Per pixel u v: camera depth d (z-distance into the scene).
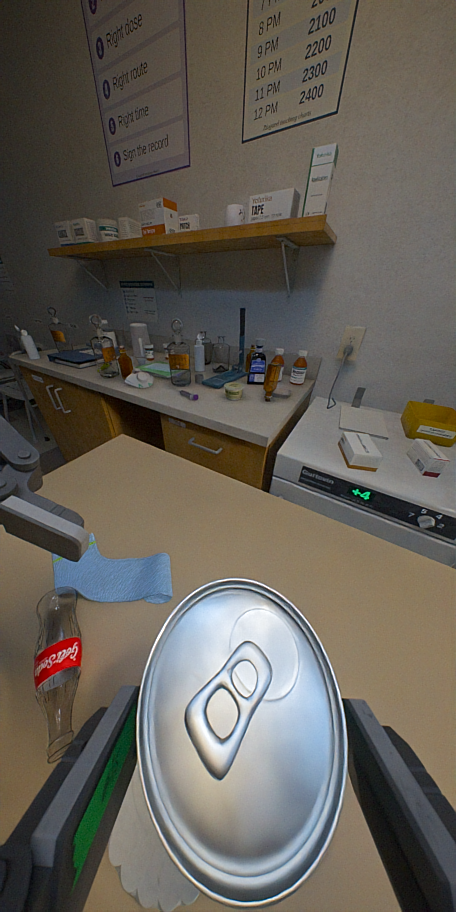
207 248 0.924
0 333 2.623
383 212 0.702
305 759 0.057
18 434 0.119
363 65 0.598
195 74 0.769
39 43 0.968
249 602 0.085
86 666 0.304
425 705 0.282
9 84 1.125
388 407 0.950
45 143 1.178
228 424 0.662
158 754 0.059
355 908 0.187
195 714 0.063
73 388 1.097
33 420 2.490
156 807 0.052
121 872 0.186
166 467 0.656
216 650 0.074
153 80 0.832
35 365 1.148
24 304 2.046
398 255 0.729
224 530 0.485
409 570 0.422
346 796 0.229
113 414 1.091
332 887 0.194
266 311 1.016
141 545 0.452
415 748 0.255
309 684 0.067
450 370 0.796
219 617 0.081
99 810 0.051
